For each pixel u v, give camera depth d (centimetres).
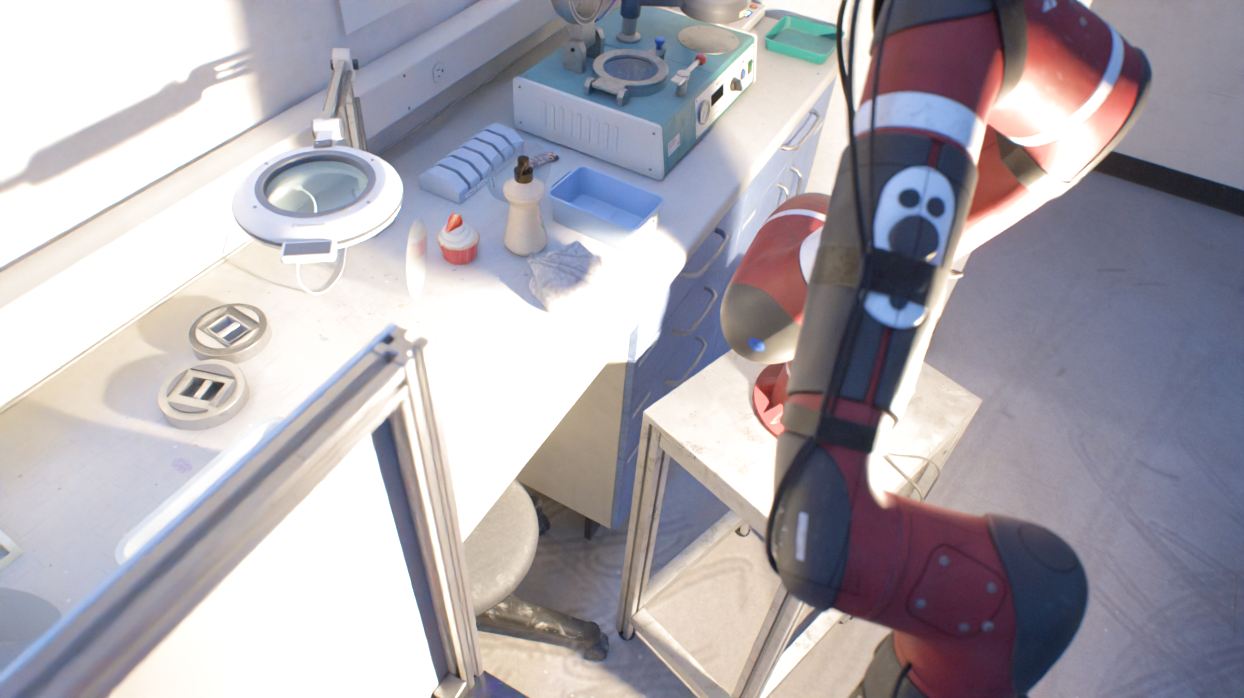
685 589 192.1
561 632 171.6
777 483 51.9
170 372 112.8
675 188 151.6
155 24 104.4
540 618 171.9
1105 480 222.7
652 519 146.9
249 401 110.1
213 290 124.8
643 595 169.2
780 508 50.9
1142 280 285.9
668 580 178.4
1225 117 300.7
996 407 239.1
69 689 38.6
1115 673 184.1
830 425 48.6
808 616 189.3
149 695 48.6
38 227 101.4
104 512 97.0
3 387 105.6
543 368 117.7
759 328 90.5
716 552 199.6
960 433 136.5
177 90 111.0
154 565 43.2
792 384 52.7
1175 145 314.8
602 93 151.8
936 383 133.5
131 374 112.2
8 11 63.5
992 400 241.0
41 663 39.3
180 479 100.9
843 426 48.6
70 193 103.3
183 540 44.4
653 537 151.9
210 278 126.7
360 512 62.6
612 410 159.9
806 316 53.6
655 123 145.5
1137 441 233.3
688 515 206.5
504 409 111.9
